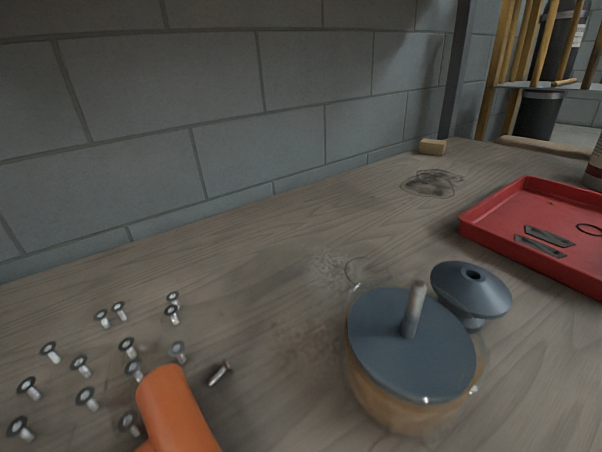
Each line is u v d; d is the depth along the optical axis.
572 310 0.277
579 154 0.929
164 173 0.586
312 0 0.623
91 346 0.288
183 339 0.292
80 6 0.413
